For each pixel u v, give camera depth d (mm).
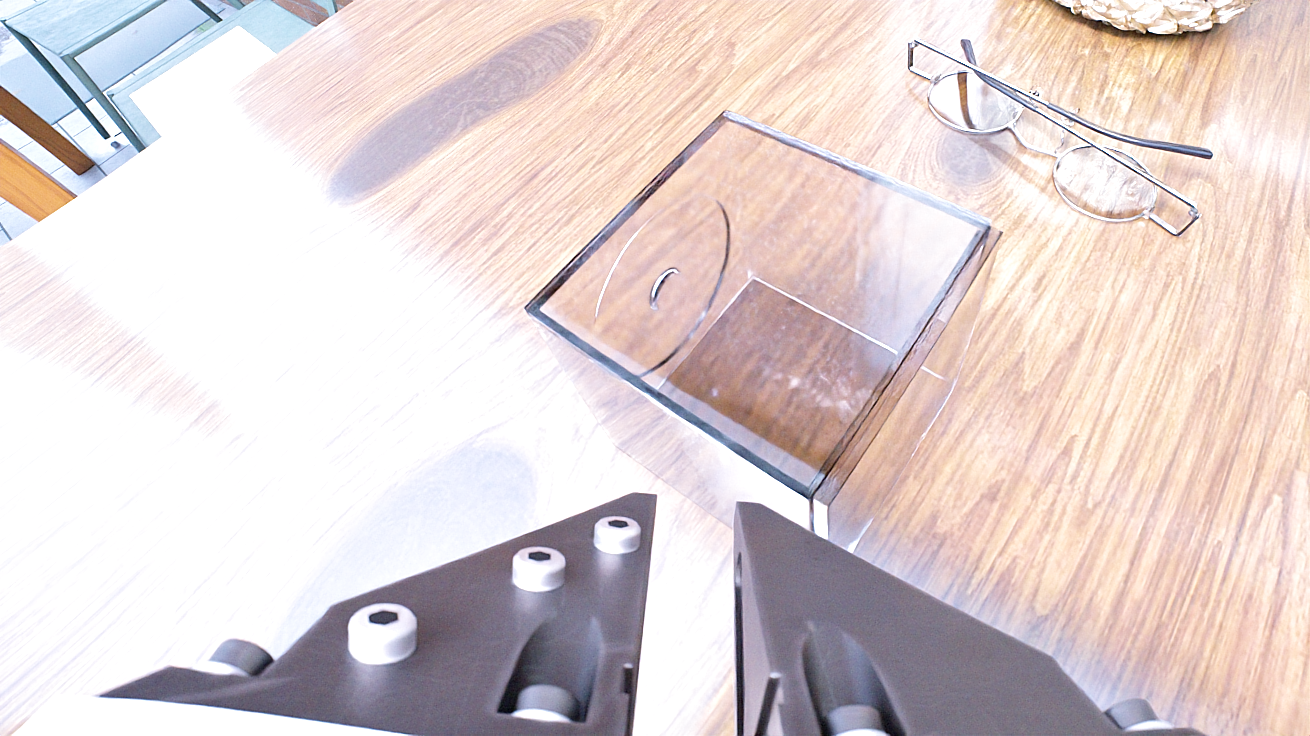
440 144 310
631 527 87
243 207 303
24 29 1540
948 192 258
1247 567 165
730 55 325
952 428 202
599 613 69
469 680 53
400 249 272
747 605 83
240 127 346
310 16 1901
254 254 282
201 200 311
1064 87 288
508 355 235
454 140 311
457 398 227
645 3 363
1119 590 167
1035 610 168
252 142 335
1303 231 229
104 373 250
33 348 263
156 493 214
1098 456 191
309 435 223
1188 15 276
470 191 288
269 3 1409
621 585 76
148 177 330
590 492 202
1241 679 150
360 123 330
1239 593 162
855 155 275
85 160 1825
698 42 334
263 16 1373
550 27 360
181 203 312
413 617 57
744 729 73
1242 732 143
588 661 62
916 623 73
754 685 70
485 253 265
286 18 1347
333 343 246
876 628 72
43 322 272
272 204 301
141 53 2266
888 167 269
